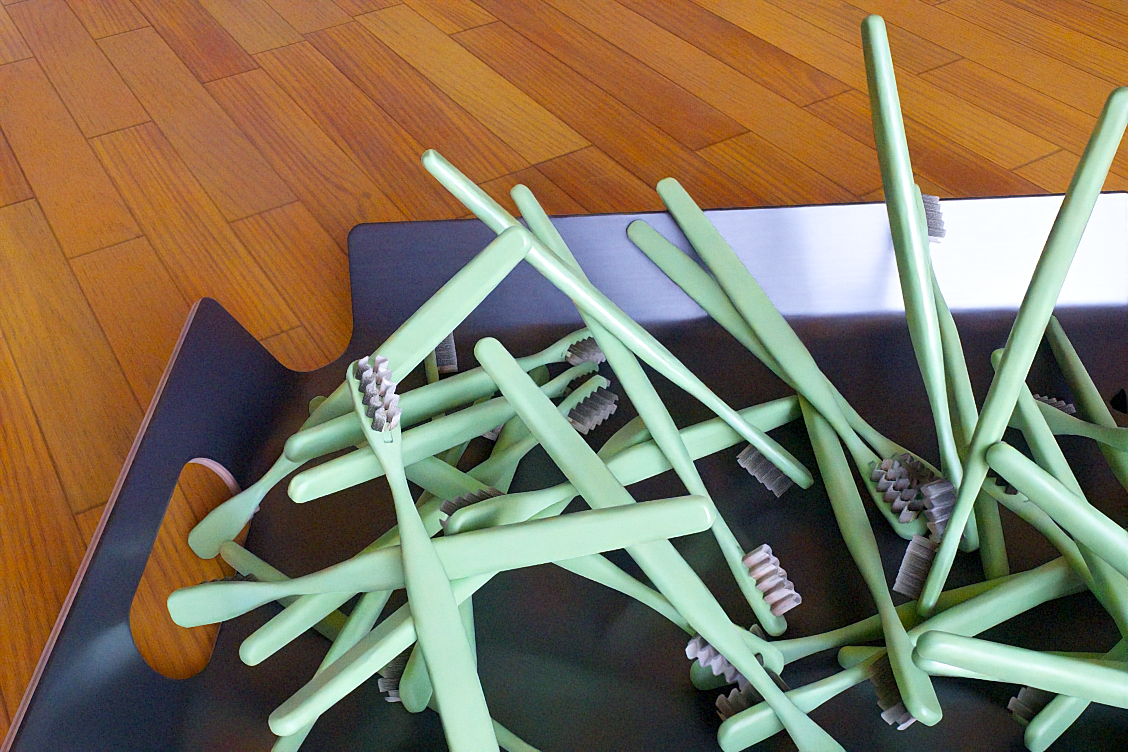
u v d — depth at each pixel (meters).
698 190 0.633
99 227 0.636
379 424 0.359
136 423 0.510
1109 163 0.273
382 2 0.855
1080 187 0.277
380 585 0.357
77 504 0.473
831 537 0.431
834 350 0.513
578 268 0.431
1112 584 0.353
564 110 0.711
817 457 0.437
